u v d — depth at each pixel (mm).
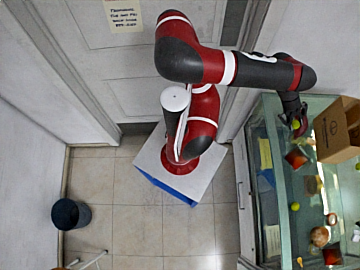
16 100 1167
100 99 1445
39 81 1016
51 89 1099
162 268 1660
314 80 576
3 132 1137
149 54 1053
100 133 1716
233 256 1685
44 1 682
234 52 499
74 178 1939
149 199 1870
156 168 1138
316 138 1026
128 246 1727
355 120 874
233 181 1915
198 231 1769
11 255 1071
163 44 465
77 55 1012
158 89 1365
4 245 1031
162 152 1154
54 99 1202
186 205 1849
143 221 1803
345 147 776
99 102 1483
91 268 1650
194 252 1706
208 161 1147
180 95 588
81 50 981
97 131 1710
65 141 1914
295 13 676
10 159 1195
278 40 818
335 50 839
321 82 1095
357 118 860
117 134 1977
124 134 2089
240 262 1500
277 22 711
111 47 983
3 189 1105
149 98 1466
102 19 817
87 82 1245
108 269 1652
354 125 727
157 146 1180
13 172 1215
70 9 743
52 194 1674
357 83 1076
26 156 1367
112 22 838
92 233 1762
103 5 749
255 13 774
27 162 1374
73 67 1095
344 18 660
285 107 792
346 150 795
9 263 1036
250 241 1354
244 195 1538
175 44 456
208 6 784
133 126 1905
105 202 1861
